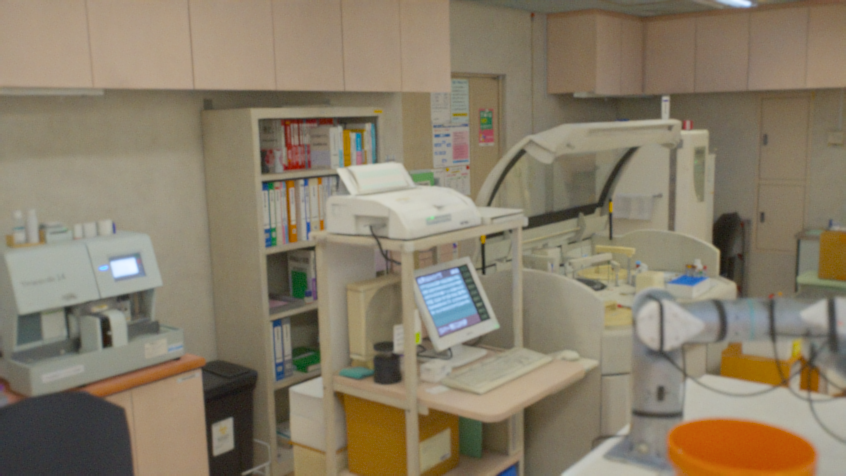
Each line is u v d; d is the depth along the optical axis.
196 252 3.922
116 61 3.051
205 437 3.294
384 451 2.821
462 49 5.477
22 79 2.785
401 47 4.323
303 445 3.069
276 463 3.927
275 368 3.955
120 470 2.299
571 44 6.187
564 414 3.188
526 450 3.345
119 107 3.546
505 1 5.559
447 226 2.667
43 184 3.310
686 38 6.472
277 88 3.675
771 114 6.560
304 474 3.085
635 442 2.058
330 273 2.874
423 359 2.963
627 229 5.452
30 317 2.963
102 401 2.297
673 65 6.569
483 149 5.854
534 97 6.253
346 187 2.793
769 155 6.614
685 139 5.116
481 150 5.835
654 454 2.023
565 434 3.198
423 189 2.870
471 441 3.057
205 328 3.999
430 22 4.498
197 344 3.970
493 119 5.923
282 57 3.684
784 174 6.562
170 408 3.151
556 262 3.939
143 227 3.686
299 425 3.076
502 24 5.830
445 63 4.633
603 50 6.150
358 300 2.843
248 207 3.743
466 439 3.070
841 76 5.811
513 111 6.035
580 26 6.119
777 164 6.585
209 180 3.901
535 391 2.628
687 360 3.565
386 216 2.541
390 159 4.519
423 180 4.759
